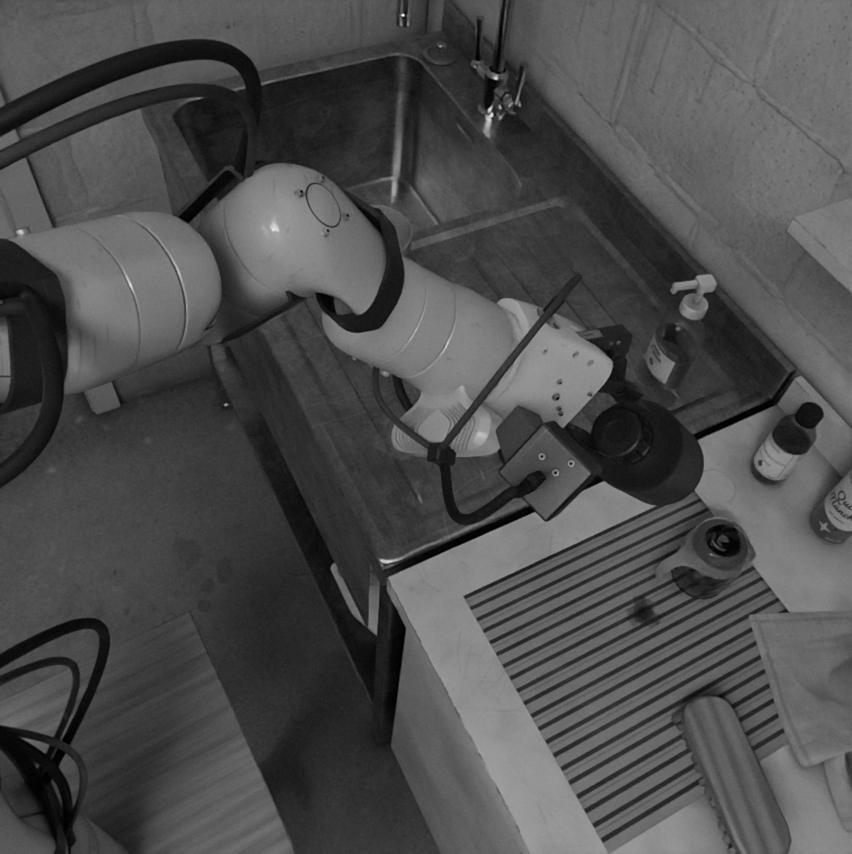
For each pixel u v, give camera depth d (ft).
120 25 4.805
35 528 6.464
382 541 3.329
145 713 2.890
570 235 4.475
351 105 5.447
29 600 6.131
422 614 3.165
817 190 3.336
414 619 3.151
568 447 1.585
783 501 3.568
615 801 2.827
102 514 6.571
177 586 6.271
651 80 3.966
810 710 3.011
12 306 1.007
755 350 3.880
